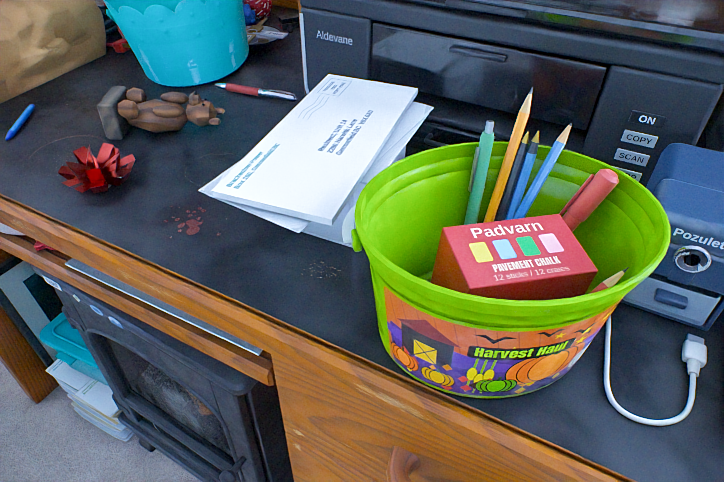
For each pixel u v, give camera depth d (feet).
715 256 1.263
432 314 1.037
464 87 1.824
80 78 2.593
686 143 1.582
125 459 3.619
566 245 1.150
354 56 1.966
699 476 1.102
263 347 1.458
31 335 3.549
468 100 1.846
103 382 3.470
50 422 3.827
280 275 1.550
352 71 2.010
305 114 1.671
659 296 1.352
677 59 1.464
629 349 1.352
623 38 1.535
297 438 1.860
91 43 2.705
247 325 1.426
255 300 1.474
